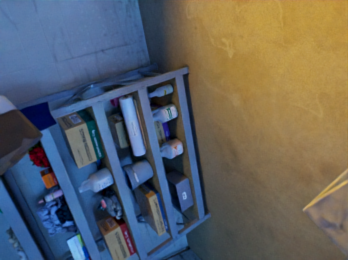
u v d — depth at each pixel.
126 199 2.296
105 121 2.004
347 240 0.608
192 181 2.755
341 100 1.334
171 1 2.199
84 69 2.516
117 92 2.002
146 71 2.747
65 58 2.395
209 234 3.253
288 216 1.962
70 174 2.688
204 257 3.673
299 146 1.650
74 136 1.956
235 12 1.687
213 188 2.751
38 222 2.614
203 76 2.204
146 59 2.877
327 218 0.632
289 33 1.435
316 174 1.620
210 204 2.939
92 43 2.502
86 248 2.218
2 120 0.059
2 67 2.133
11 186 2.263
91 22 2.450
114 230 2.437
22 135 0.061
